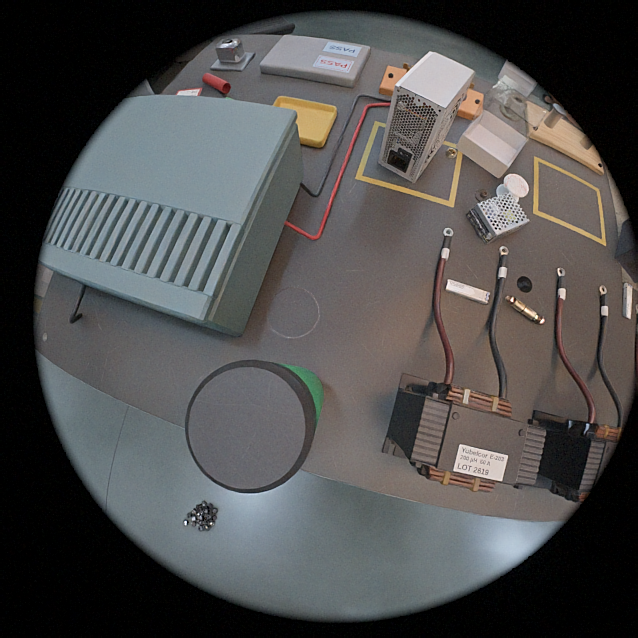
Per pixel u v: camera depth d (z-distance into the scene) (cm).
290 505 98.5
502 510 28.6
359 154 38.4
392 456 29.9
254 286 30.2
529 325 33.6
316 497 99.5
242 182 23.8
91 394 104.3
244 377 13.3
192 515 95.1
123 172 23.9
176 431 102.9
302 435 12.8
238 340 32.2
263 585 90.7
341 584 91.9
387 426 30.6
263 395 13.1
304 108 39.8
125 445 100.6
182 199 23.3
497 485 29.3
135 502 95.6
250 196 23.5
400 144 32.8
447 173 38.2
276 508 98.1
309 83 41.6
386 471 29.5
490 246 35.8
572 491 22.9
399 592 91.3
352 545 95.8
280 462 12.5
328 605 89.4
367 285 34.1
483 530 97.5
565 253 36.1
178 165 24.1
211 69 42.2
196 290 21.6
